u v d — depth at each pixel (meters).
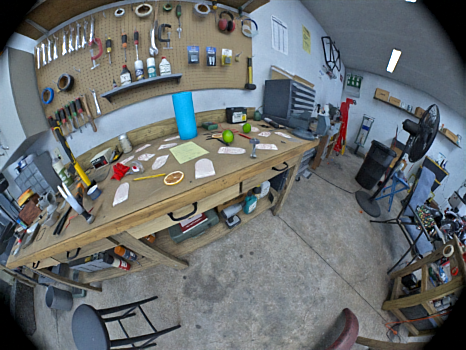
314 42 0.768
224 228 0.843
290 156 0.467
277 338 0.255
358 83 1.484
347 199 1.188
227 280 0.684
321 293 0.455
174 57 0.453
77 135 0.332
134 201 0.249
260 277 0.687
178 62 0.488
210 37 0.452
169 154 0.466
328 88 1.579
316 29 0.607
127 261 0.534
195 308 0.483
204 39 0.448
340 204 1.147
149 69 0.392
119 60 0.278
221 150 0.460
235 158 0.406
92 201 0.232
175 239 0.687
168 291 0.564
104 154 0.417
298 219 1.092
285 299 0.504
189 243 0.736
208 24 0.373
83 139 0.376
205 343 0.253
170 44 0.381
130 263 0.529
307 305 0.415
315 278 0.577
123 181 0.322
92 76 0.224
